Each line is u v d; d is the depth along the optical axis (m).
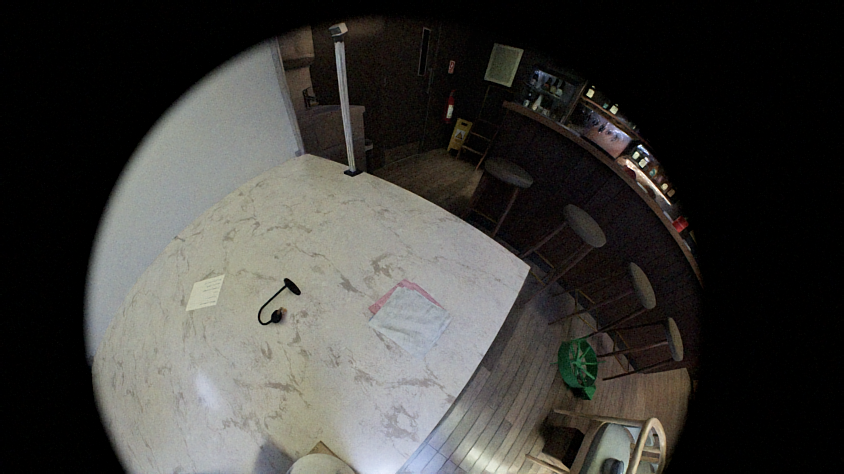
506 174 0.710
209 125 0.281
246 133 0.419
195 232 0.460
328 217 0.473
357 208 0.492
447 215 0.500
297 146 0.637
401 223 0.472
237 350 0.316
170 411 0.240
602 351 1.119
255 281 0.382
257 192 0.542
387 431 0.282
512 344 1.113
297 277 0.389
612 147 0.830
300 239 0.436
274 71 0.267
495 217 1.369
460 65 1.070
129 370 0.246
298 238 0.438
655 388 0.949
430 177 1.881
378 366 0.324
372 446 0.270
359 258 0.416
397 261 0.418
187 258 0.410
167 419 0.230
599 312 1.142
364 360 0.327
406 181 1.803
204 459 0.217
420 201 0.521
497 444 0.867
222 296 0.362
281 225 0.459
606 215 0.676
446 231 0.470
